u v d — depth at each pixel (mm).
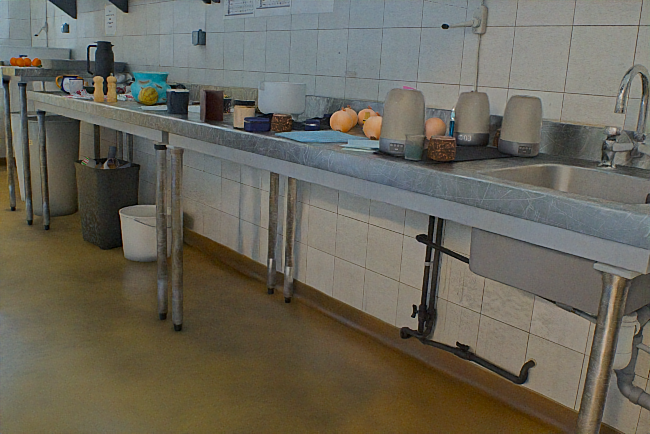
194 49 3486
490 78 2009
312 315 2789
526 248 1290
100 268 3245
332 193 2697
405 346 2453
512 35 1926
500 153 1745
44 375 2109
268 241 2956
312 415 1972
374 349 2478
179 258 2456
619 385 1689
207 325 2614
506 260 1333
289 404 2030
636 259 1049
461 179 1273
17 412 1873
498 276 1355
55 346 2330
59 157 4147
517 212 1179
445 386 2206
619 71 1680
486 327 2140
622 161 1666
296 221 2925
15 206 4342
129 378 2131
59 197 4226
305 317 2762
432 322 2264
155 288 3006
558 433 1933
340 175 1625
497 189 1208
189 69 3558
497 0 1951
